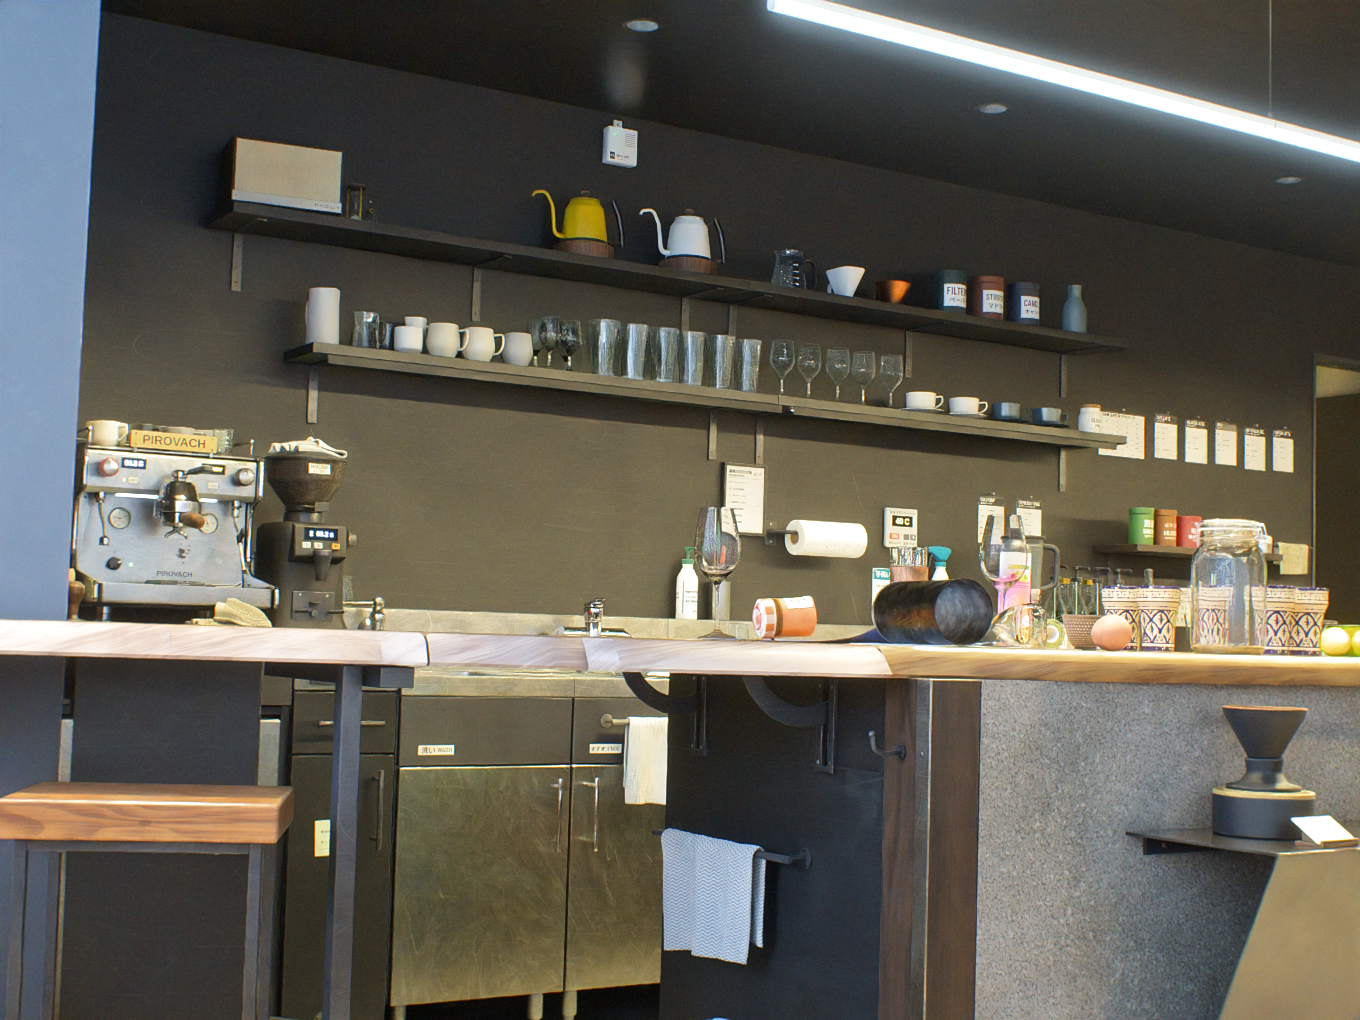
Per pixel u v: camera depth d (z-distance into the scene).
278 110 4.467
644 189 5.027
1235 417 6.279
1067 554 5.824
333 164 4.320
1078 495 5.861
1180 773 2.761
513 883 4.061
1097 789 2.666
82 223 2.915
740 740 2.919
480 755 4.033
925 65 4.482
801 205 5.314
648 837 4.254
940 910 2.493
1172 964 2.735
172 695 2.866
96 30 2.939
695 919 2.878
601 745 4.198
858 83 4.644
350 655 2.415
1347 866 2.537
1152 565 6.029
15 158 2.862
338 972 2.477
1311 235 6.174
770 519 5.207
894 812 2.554
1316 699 2.937
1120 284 6.005
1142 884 2.708
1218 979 2.787
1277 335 6.415
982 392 5.659
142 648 2.368
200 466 3.820
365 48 4.475
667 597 5.010
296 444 4.132
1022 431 5.458
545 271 4.776
